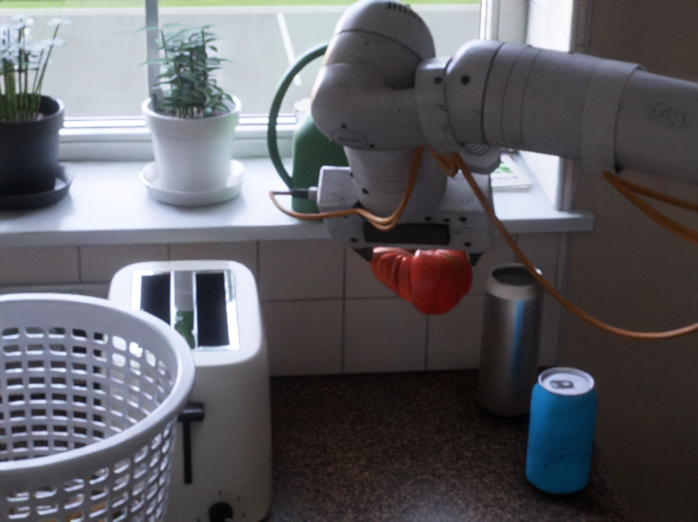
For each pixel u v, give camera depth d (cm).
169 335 119.2
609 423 178.5
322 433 158.2
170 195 162.9
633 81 89.3
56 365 165.8
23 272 160.6
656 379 176.6
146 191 167.8
